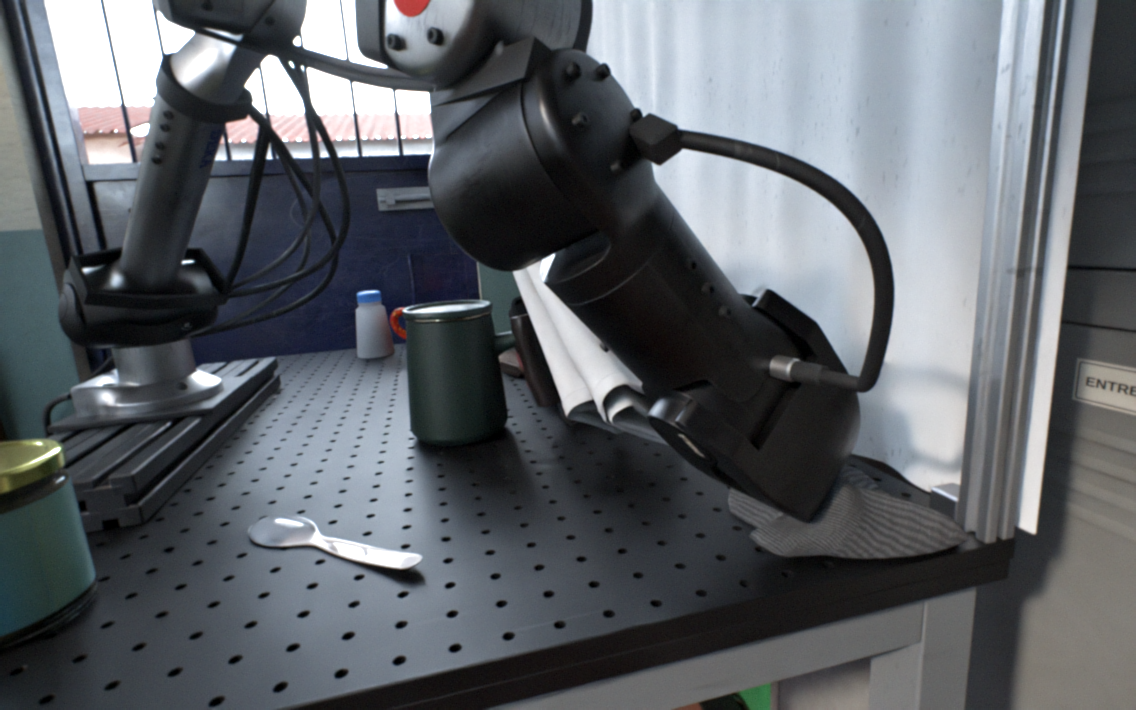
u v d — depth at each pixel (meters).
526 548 0.341
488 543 0.349
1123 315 0.428
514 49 0.195
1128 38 0.409
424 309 0.537
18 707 0.243
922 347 0.372
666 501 0.395
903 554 0.304
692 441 0.275
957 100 0.329
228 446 0.554
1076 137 0.280
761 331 0.264
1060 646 0.501
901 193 0.385
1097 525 0.459
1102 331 0.444
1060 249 0.293
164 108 0.385
